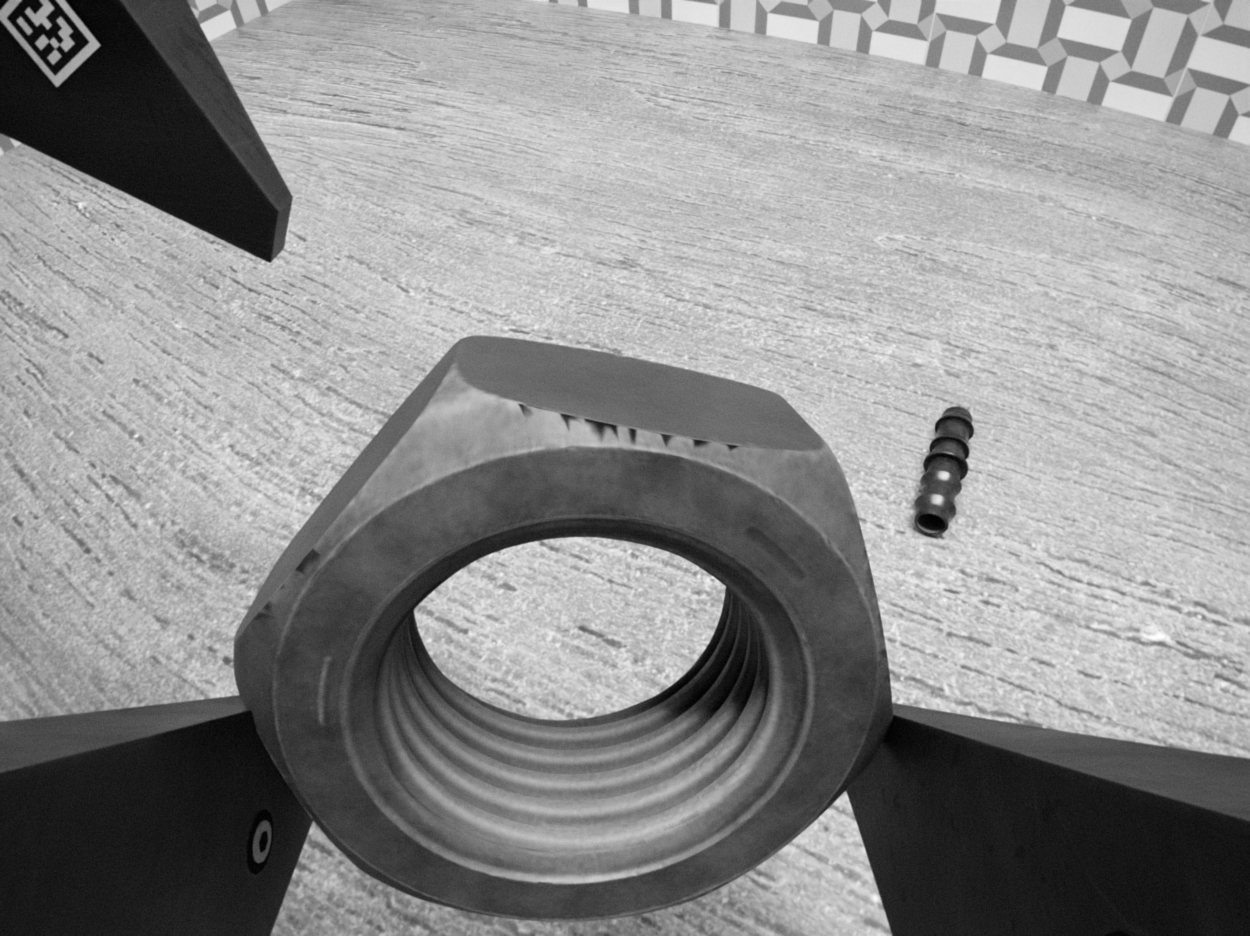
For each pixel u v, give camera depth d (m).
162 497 0.324
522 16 0.662
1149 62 0.464
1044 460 0.305
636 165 0.474
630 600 0.277
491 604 0.280
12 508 0.327
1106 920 0.056
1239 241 0.393
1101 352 0.343
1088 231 0.404
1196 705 0.235
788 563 0.089
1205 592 0.260
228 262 0.439
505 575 0.288
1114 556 0.273
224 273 0.432
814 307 0.375
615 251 0.415
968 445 0.312
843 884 0.212
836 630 0.093
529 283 0.402
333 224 0.456
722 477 0.083
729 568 0.090
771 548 0.088
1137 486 0.293
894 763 0.103
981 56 0.523
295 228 0.456
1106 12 0.459
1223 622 0.252
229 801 0.086
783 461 0.086
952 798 0.085
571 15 0.655
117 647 0.278
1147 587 0.264
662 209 0.439
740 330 0.367
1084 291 0.371
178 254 0.450
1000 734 0.085
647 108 0.524
